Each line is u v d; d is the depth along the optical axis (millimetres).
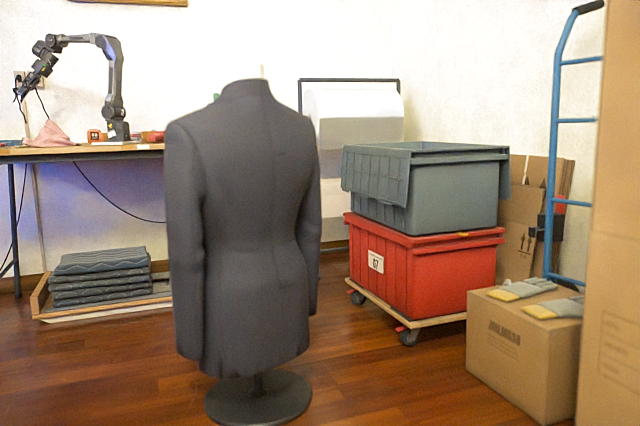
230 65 1311
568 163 1864
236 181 1258
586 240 1868
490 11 2253
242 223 1305
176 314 1350
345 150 2187
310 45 2942
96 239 2705
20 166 2526
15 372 1742
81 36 2077
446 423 1389
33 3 2435
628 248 1038
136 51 2626
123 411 1487
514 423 1381
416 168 1702
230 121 1253
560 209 1752
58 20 2483
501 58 2212
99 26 2549
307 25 2917
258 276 1343
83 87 2568
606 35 1049
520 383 1425
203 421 1426
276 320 1383
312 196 1518
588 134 1821
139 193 2744
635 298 1033
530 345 1373
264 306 1352
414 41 2868
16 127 2493
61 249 2653
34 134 2525
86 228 2679
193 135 1215
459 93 2516
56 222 2624
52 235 2628
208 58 2756
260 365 1371
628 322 1053
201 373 1702
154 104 2698
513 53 2141
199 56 2738
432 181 1731
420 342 1898
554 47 1933
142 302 2274
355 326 2061
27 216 2573
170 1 2614
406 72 2979
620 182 1043
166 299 2309
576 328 1334
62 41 2118
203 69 2756
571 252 1939
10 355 1874
